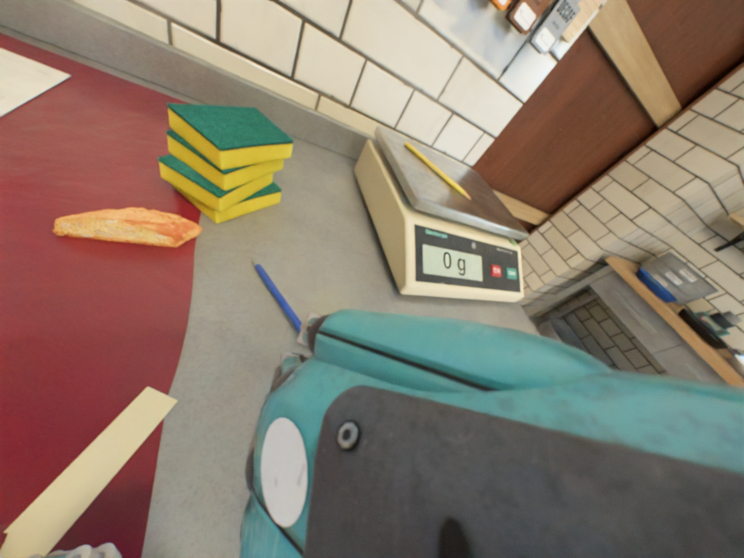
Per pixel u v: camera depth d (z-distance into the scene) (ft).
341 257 1.230
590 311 6.565
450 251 1.319
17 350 0.555
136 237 0.796
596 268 5.471
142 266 0.776
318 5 1.334
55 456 0.495
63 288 0.655
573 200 5.163
